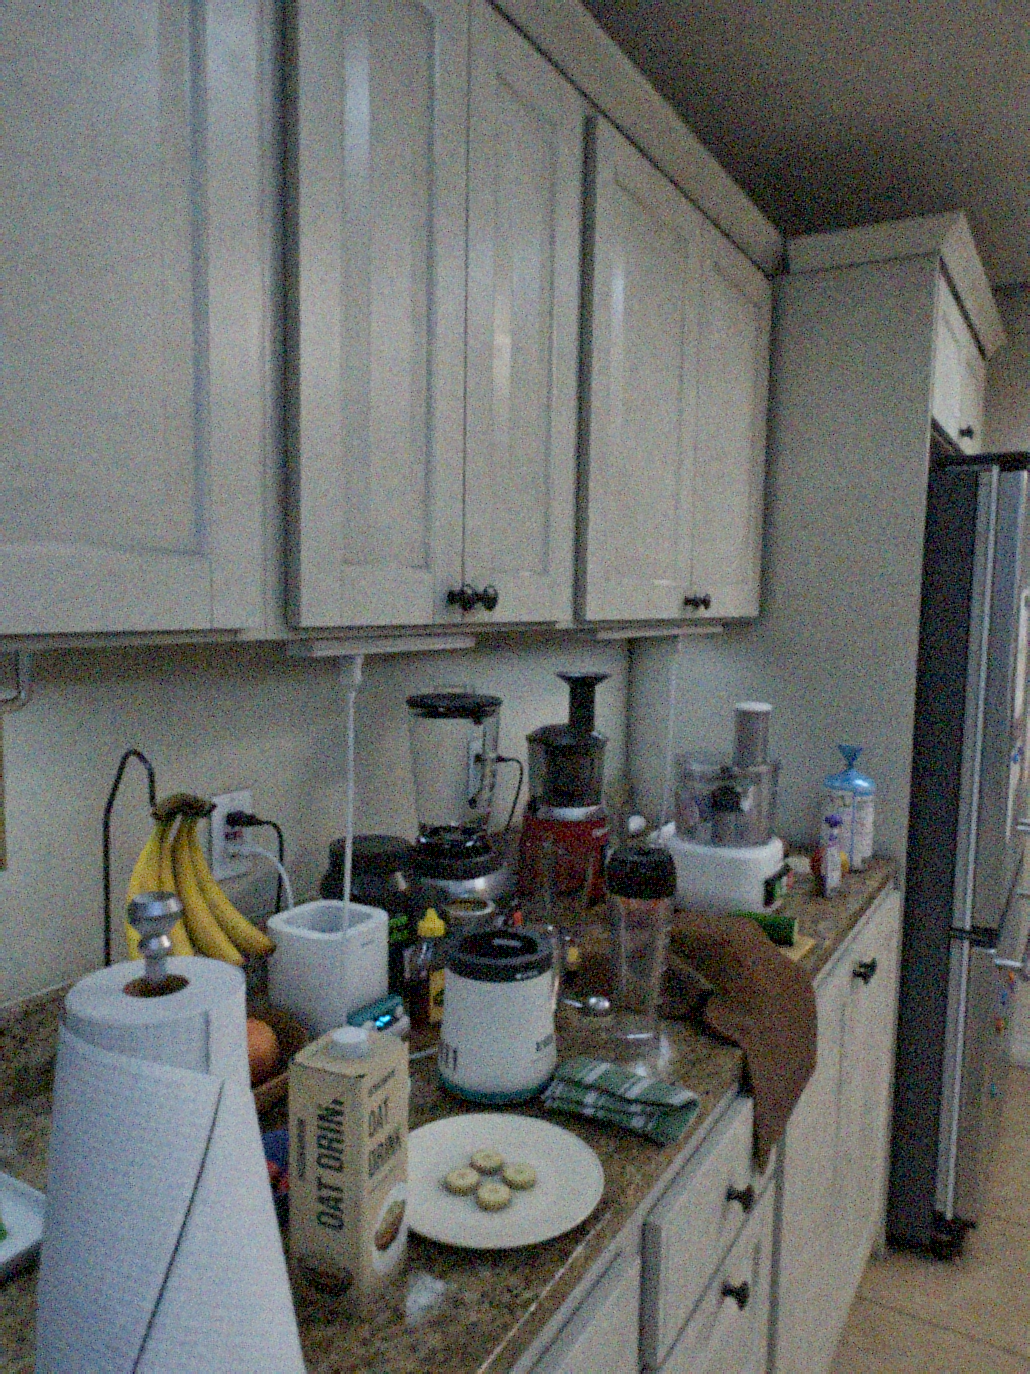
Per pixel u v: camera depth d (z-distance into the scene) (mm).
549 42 1286
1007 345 3008
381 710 1581
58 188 701
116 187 741
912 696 2077
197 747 1261
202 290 817
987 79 1819
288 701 1398
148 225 767
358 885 1306
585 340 1429
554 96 1287
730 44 1720
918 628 2072
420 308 1080
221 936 1050
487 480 1206
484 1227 845
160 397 787
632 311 1534
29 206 683
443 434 1121
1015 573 2003
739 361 1981
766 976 1376
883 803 2123
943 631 2079
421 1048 1196
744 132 2043
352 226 976
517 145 1219
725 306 1892
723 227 1889
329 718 1475
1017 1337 1966
